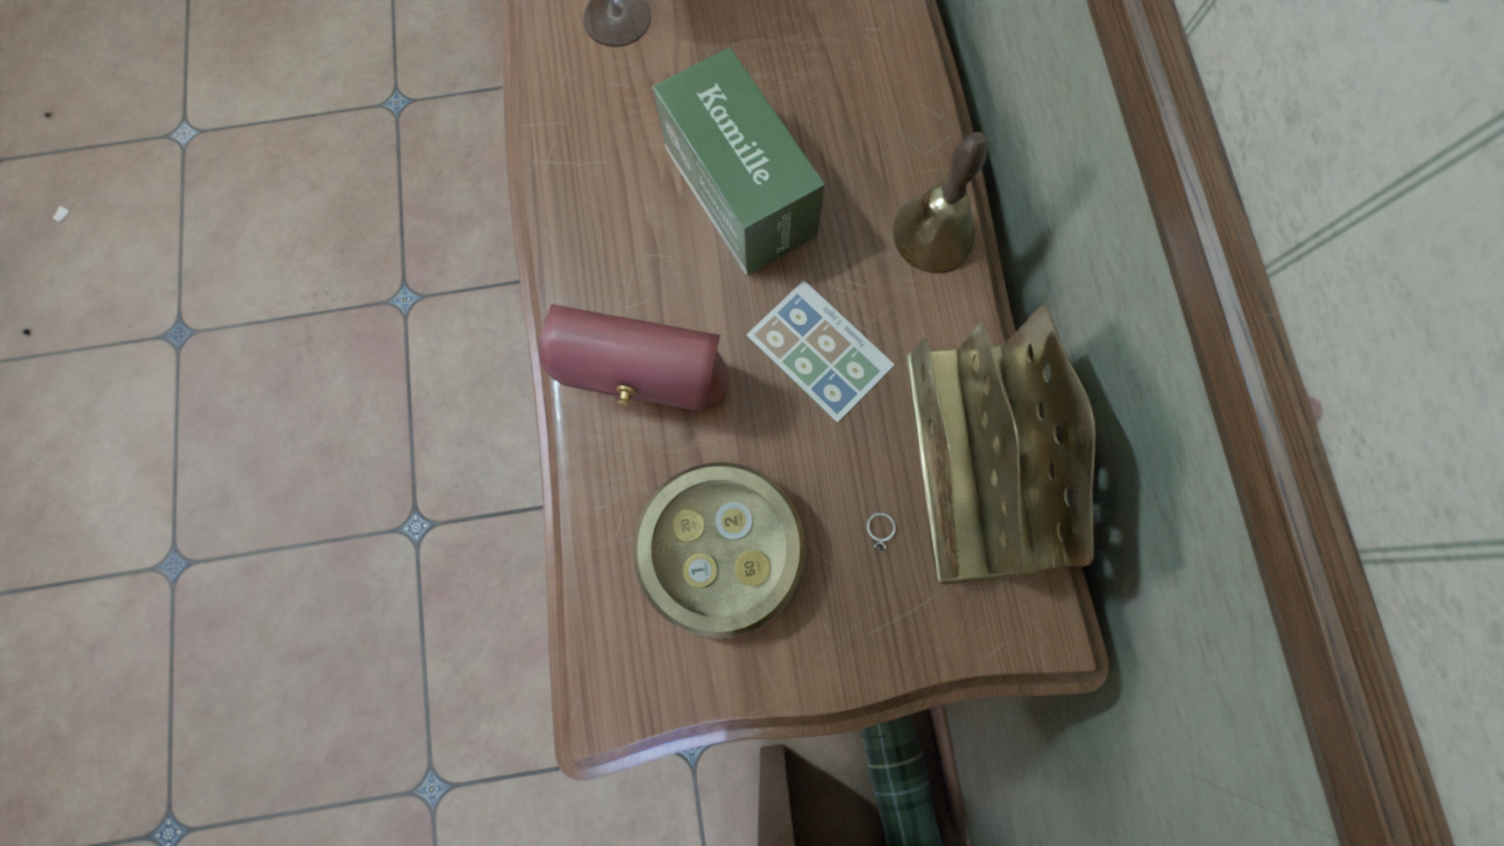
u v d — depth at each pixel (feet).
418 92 4.926
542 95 1.932
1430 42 0.795
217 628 4.147
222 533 4.265
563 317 1.512
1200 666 1.418
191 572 4.215
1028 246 1.911
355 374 4.485
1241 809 1.353
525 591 4.208
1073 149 1.599
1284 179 1.027
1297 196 1.009
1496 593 0.818
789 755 4.025
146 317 4.558
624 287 1.813
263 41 5.010
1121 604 1.703
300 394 4.455
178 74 4.948
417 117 4.884
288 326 4.551
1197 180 1.168
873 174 1.886
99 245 4.664
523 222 1.870
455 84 4.941
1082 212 1.605
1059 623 1.644
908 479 1.713
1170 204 1.221
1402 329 0.882
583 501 1.696
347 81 4.943
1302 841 1.200
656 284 1.815
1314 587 1.036
